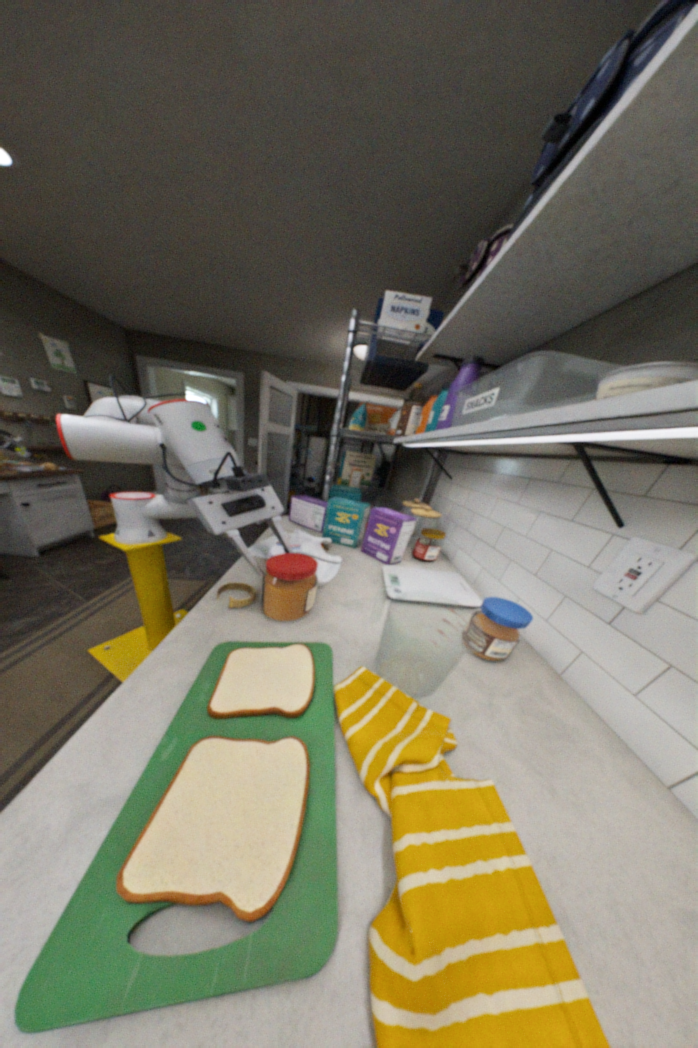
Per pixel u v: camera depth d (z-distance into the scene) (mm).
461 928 168
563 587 437
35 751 794
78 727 869
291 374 3000
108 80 727
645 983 166
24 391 1970
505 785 260
